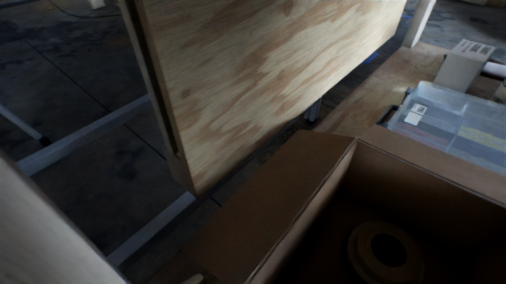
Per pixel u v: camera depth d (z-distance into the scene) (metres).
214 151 0.456
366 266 0.454
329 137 0.521
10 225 0.219
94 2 1.977
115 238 0.725
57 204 0.805
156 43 0.285
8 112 0.869
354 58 0.762
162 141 0.989
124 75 1.327
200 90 0.366
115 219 0.766
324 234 0.537
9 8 2.044
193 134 0.396
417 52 1.071
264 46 0.426
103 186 0.849
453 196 0.435
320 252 0.511
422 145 0.536
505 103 0.734
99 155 0.945
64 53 1.509
